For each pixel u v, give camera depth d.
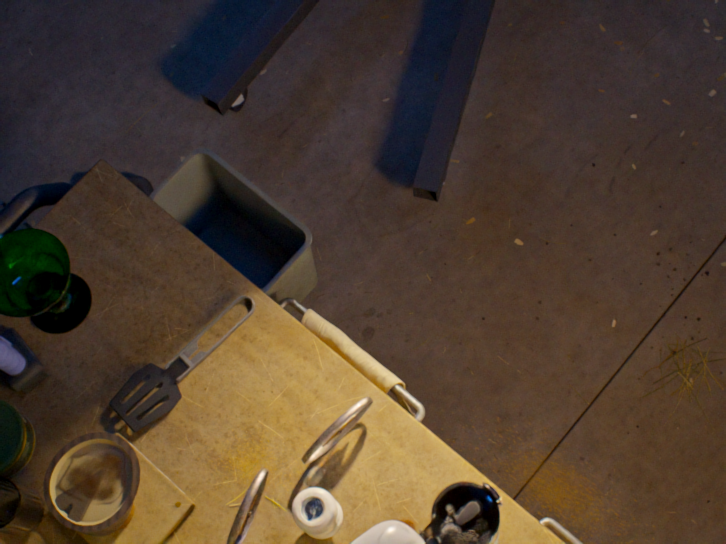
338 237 2.538
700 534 2.259
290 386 1.525
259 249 1.866
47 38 2.779
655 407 2.351
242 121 2.656
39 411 1.544
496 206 2.530
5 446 1.473
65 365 1.563
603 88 2.604
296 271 1.697
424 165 2.415
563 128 2.579
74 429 1.532
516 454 2.343
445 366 2.418
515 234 2.504
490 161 2.568
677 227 2.477
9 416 1.486
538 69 2.635
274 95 2.672
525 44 2.660
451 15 2.703
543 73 2.630
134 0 2.794
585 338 2.412
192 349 1.553
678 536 2.261
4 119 2.714
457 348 2.429
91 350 1.567
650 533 2.268
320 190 2.580
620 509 2.288
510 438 2.355
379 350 2.443
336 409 1.509
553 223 2.505
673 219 2.484
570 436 2.346
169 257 1.603
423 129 2.609
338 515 1.421
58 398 1.548
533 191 2.534
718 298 2.416
